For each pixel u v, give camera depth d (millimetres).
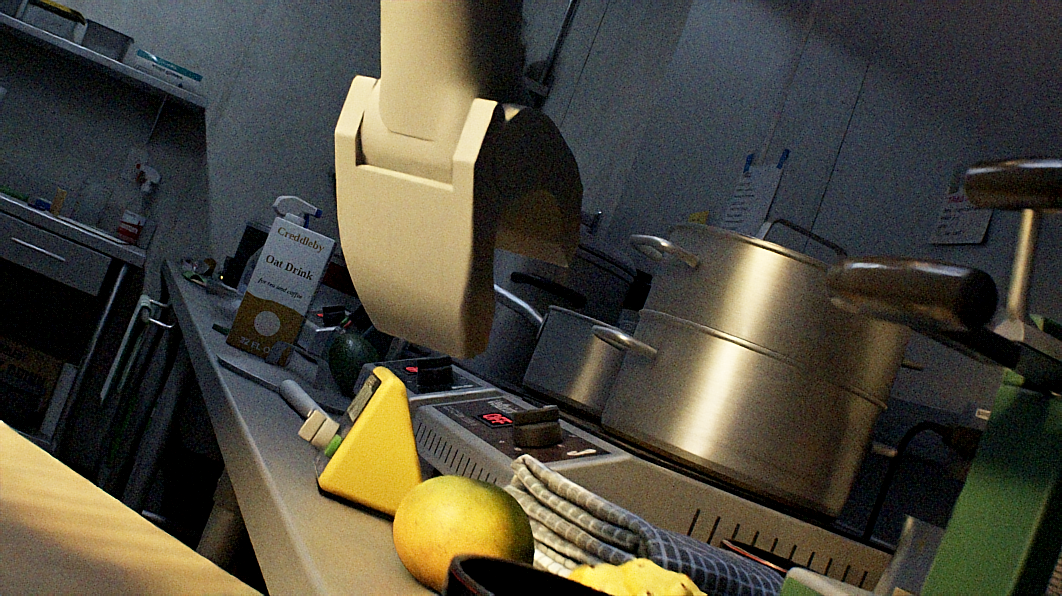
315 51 4541
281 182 4537
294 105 4534
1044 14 1437
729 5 2463
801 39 2089
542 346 1542
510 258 1801
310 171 4555
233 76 4487
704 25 2555
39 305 4390
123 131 4423
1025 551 503
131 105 4424
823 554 1029
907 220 1584
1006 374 559
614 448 1019
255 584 2906
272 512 770
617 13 3169
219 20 4471
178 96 4160
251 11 4491
